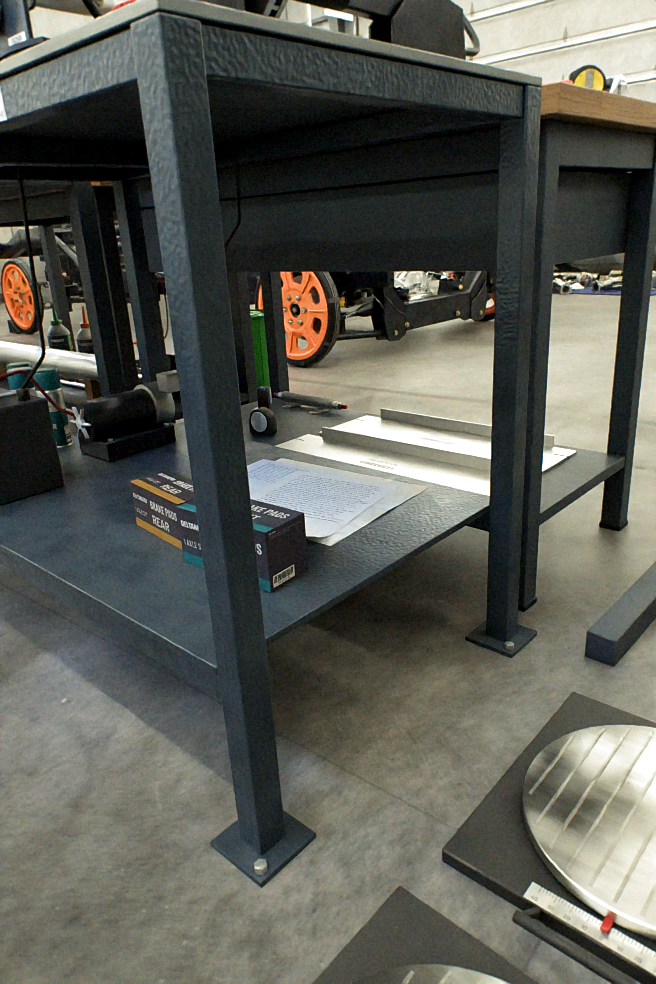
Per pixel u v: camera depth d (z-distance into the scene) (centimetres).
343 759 96.3
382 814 87.0
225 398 63.4
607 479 157.7
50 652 125.5
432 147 114.3
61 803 91.6
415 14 78.9
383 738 99.8
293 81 62.4
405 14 77.7
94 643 127.5
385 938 69.8
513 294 99.2
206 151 56.7
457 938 69.4
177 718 106.4
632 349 145.5
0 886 80.3
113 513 118.8
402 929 70.6
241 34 57.5
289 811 88.2
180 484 108.1
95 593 92.3
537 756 89.3
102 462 146.3
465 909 74.4
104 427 145.8
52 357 239.8
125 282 513.0
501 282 99.8
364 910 75.0
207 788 92.7
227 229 153.3
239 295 222.4
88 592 92.7
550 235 107.8
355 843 83.1
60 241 544.7
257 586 71.4
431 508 113.1
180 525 97.5
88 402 145.3
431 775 92.6
